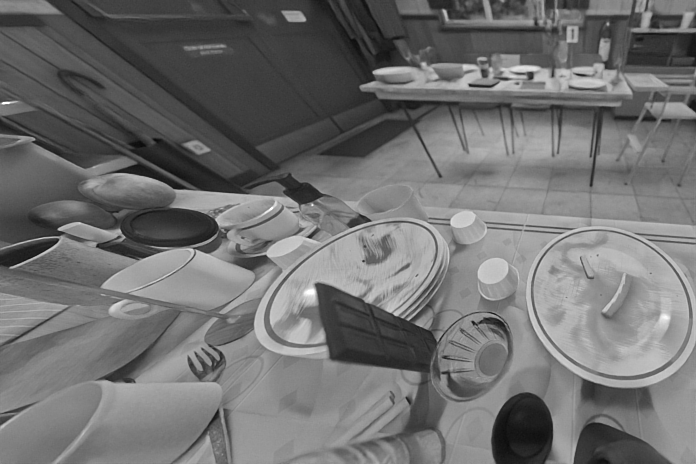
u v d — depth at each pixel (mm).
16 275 169
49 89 1096
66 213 373
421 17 2551
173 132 1441
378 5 2232
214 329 277
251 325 282
